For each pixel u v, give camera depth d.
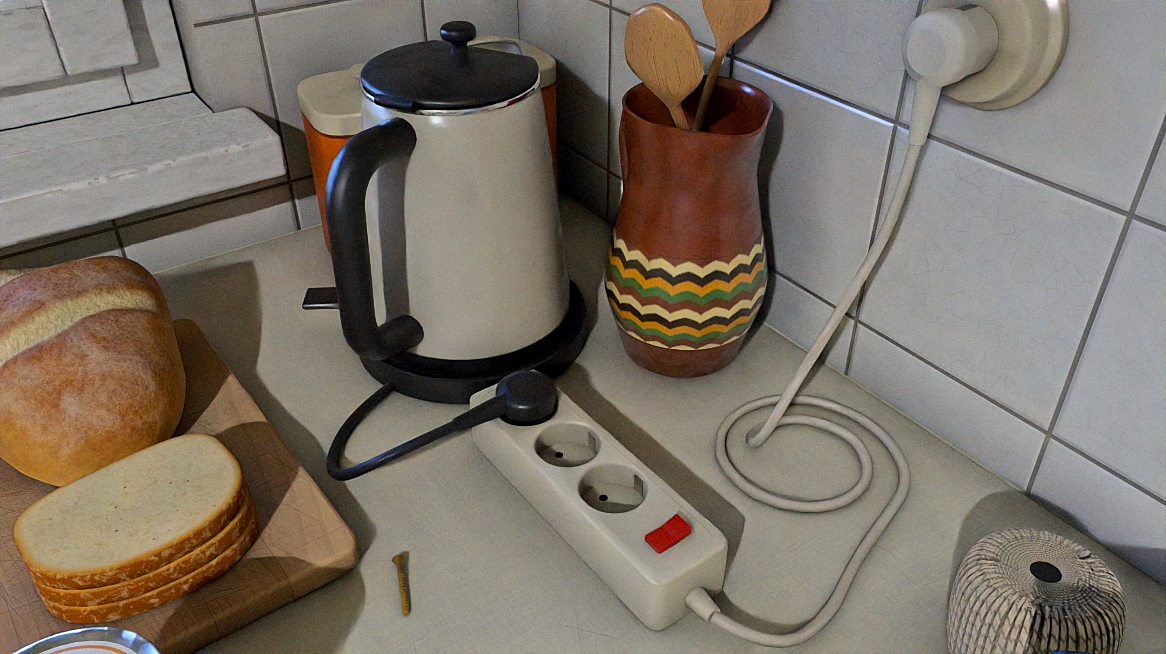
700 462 0.638
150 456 0.562
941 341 0.629
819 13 0.622
